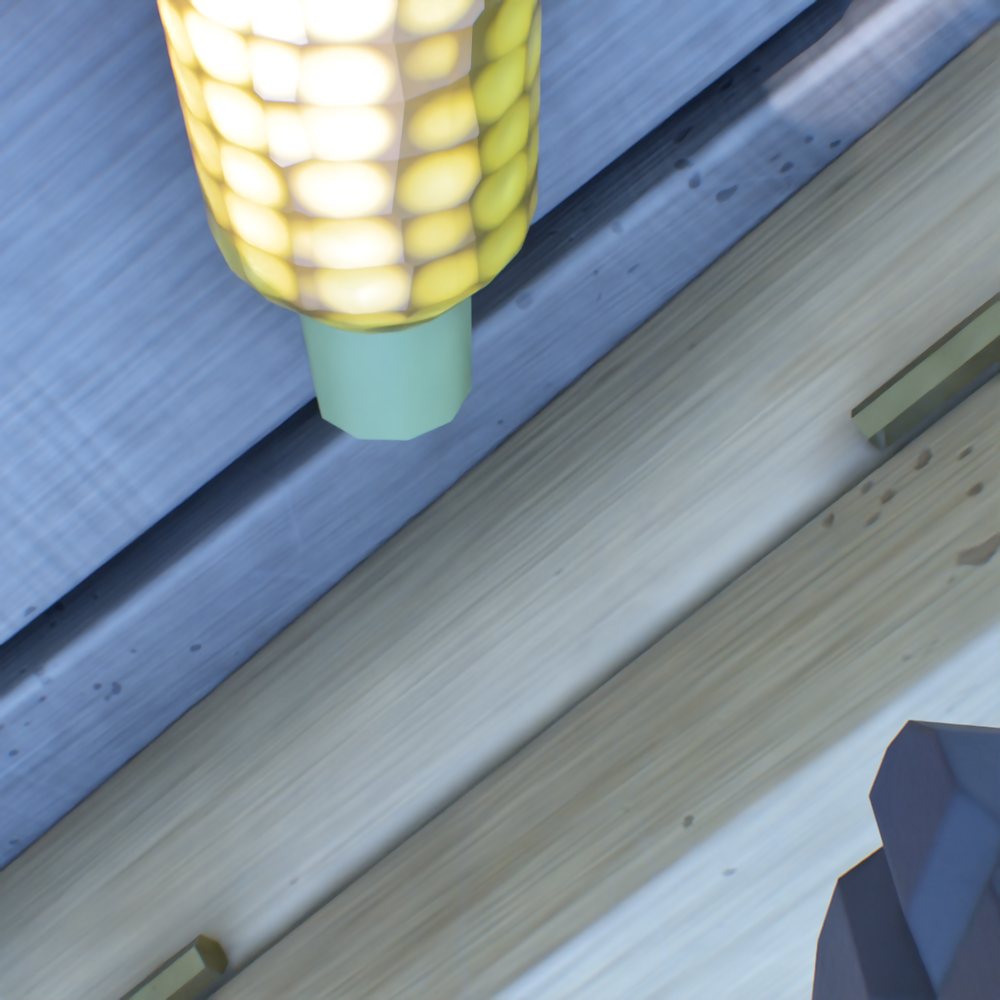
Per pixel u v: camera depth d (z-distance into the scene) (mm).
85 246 298
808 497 290
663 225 319
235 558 342
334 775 327
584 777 292
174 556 342
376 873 310
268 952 318
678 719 285
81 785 367
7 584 334
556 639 308
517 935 286
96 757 363
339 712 333
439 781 311
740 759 275
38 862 368
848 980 86
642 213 317
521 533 324
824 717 269
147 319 308
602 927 278
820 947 90
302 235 257
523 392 333
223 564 342
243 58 240
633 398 322
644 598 300
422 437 335
